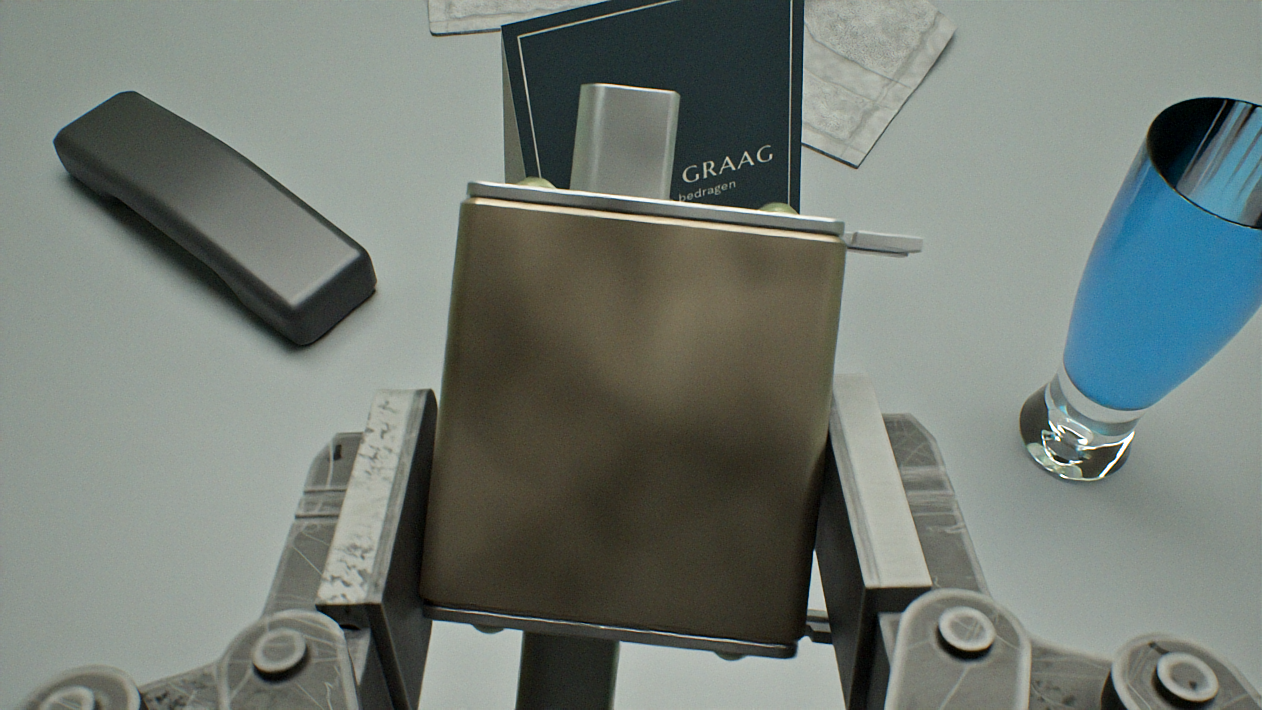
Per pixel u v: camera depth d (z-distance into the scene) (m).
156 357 0.435
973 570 0.113
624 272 0.122
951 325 0.446
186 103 0.525
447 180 0.494
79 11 0.568
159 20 0.563
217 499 0.397
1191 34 0.561
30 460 0.406
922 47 0.540
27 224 0.478
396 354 0.436
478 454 0.122
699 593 0.122
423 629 0.128
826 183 0.494
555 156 0.368
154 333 0.442
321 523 0.123
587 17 0.342
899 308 0.451
